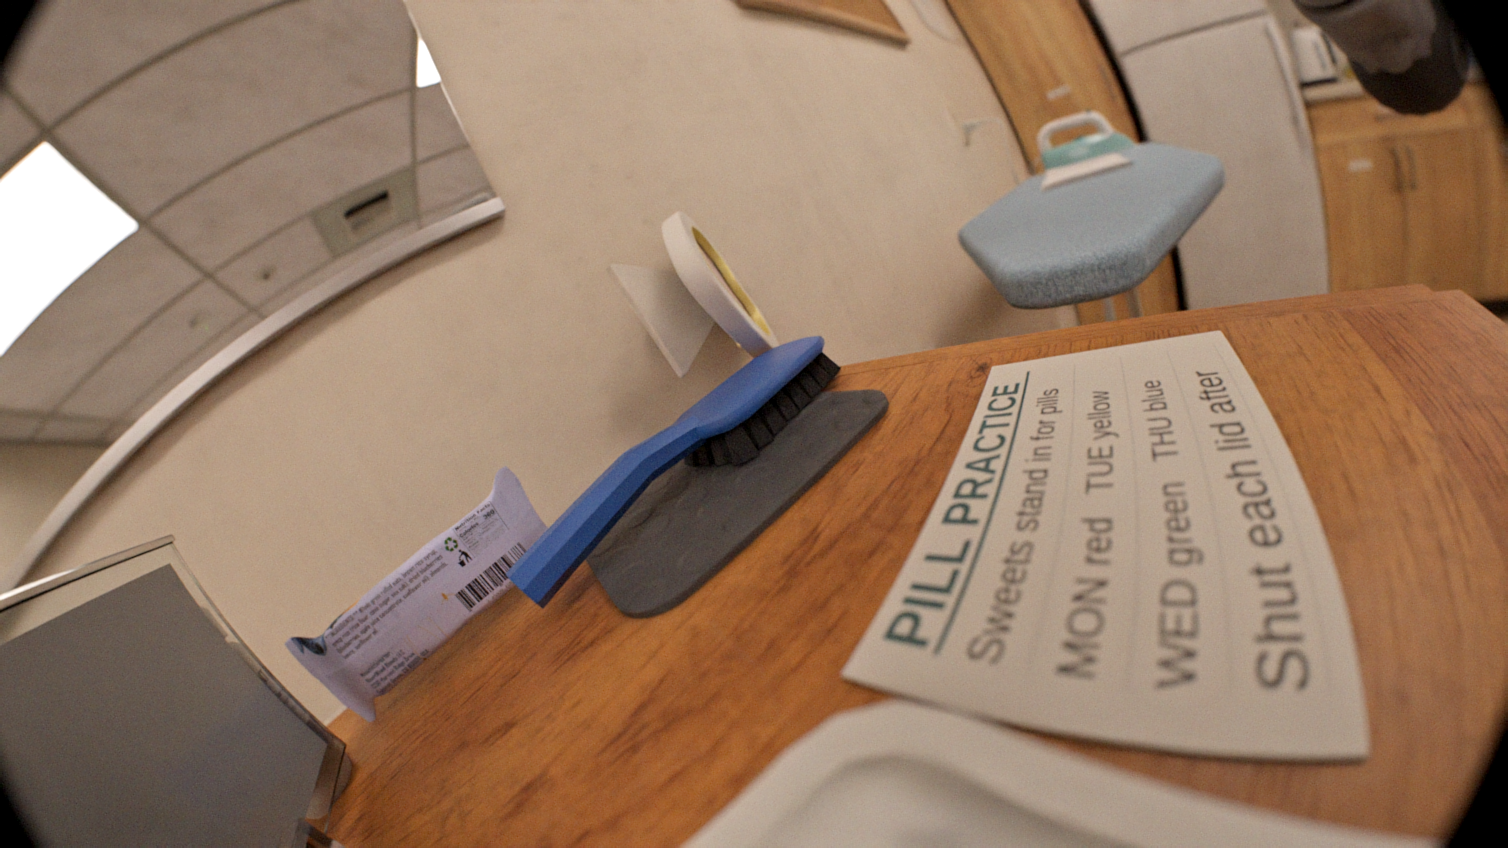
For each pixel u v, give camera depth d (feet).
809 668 0.300
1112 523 0.247
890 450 0.529
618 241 1.055
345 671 0.443
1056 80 3.287
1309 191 1.625
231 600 0.460
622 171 1.060
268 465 0.549
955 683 0.223
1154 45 2.197
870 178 1.797
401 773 0.335
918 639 0.269
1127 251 0.554
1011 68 3.555
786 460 0.629
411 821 0.260
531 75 0.881
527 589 0.486
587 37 0.972
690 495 0.687
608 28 1.012
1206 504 0.199
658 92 1.129
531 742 0.336
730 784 0.233
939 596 0.292
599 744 0.308
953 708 0.209
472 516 0.612
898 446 0.528
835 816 0.167
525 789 0.279
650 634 0.429
